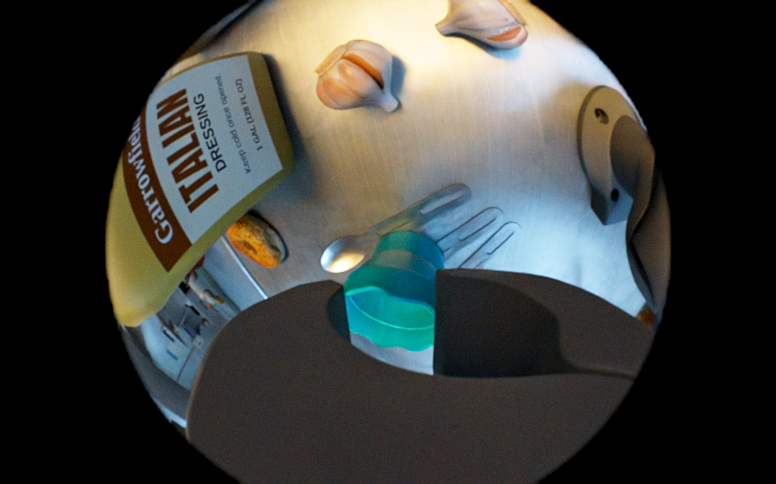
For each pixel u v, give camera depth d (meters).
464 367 0.068
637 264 0.054
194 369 1.920
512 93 0.107
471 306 0.064
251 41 0.106
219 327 2.577
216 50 0.105
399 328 0.222
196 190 0.091
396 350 0.420
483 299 0.058
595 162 0.098
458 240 0.201
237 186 0.120
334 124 0.160
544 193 0.145
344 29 0.101
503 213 0.170
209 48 0.099
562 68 0.075
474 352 0.063
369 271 0.163
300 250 0.284
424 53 0.106
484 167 0.151
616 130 0.066
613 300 0.180
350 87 0.096
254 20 0.085
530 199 0.153
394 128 0.151
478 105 0.122
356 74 0.089
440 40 0.096
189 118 0.072
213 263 0.452
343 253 0.253
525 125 0.118
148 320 1.348
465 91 0.118
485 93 0.114
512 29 0.053
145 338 1.195
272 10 0.079
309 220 0.241
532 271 0.199
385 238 0.216
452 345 0.074
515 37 0.056
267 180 0.151
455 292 0.071
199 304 1.690
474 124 0.132
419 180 0.175
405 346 0.204
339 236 0.244
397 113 0.142
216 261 0.433
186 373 1.745
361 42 0.084
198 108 0.076
